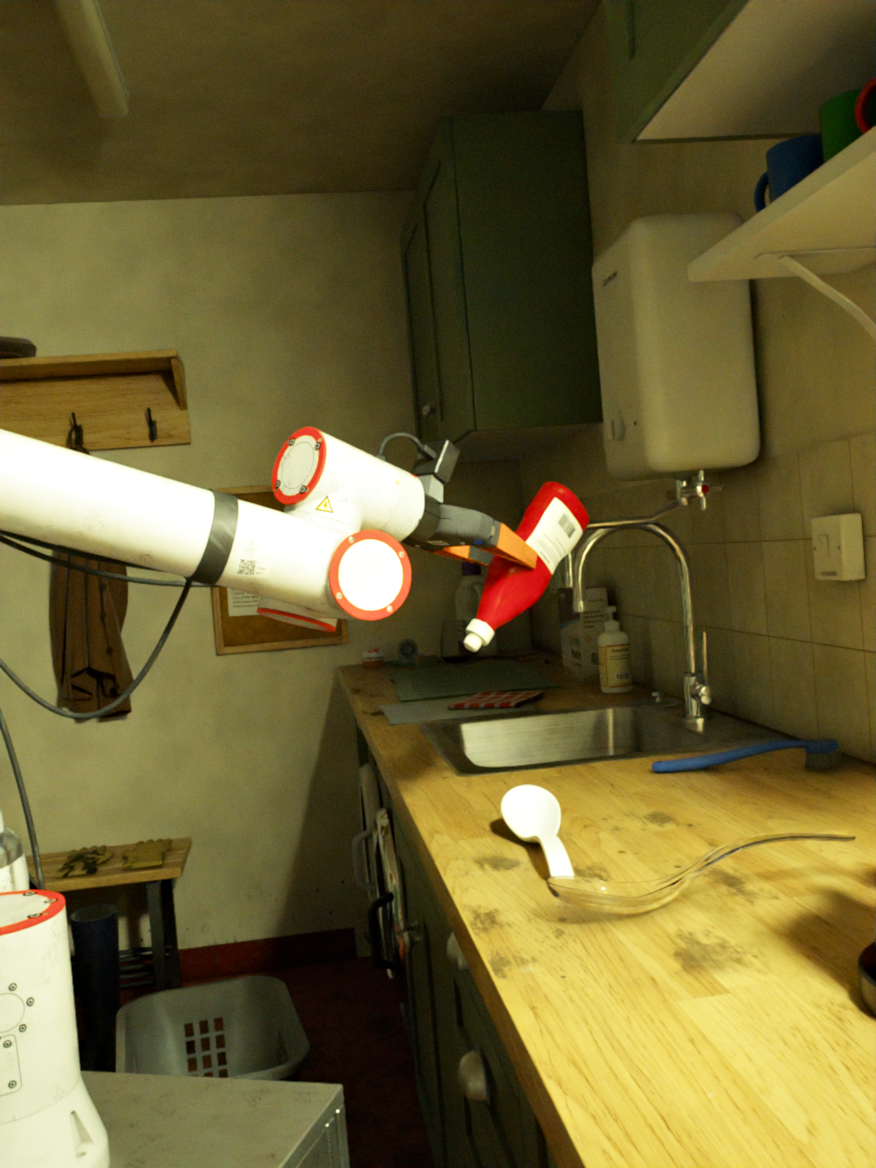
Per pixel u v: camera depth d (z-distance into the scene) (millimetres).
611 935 951
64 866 3103
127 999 3365
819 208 1145
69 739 3419
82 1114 890
